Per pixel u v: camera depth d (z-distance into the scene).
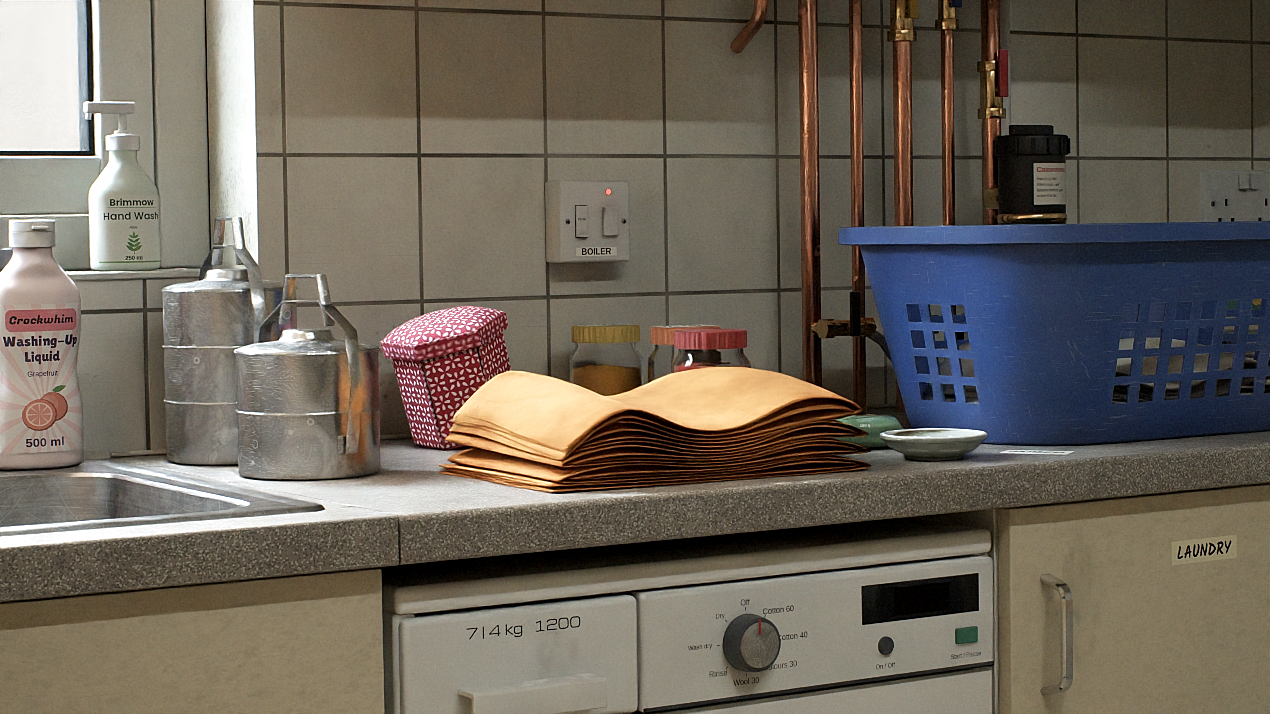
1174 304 2.356
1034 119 2.981
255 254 2.455
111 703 1.757
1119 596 2.268
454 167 2.564
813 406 2.110
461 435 2.145
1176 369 2.486
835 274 2.829
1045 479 2.189
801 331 2.806
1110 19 3.041
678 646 2.024
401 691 1.896
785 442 2.097
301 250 2.475
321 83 2.480
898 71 2.767
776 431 2.089
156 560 1.749
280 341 2.155
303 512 1.874
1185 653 2.316
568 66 2.632
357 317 2.510
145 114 2.512
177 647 1.783
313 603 1.839
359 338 2.512
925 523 2.249
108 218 2.397
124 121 2.419
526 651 1.948
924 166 2.893
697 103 2.721
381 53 2.515
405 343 2.374
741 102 2.752
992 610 2.203
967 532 2.189
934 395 2.422
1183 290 2.358
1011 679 2.202
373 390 2.155
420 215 2.544
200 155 2.541
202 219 2.545
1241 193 3.158
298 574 1.809
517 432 2.053
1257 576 2.363
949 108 2.806
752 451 2.079
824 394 2.119
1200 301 2.373
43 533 1.764
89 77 2.497
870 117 2.849
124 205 2.401
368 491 2.023
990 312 2.324
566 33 2.630
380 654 1.870
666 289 2.708
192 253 2.540
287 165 2.464
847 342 2.841
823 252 2.819
